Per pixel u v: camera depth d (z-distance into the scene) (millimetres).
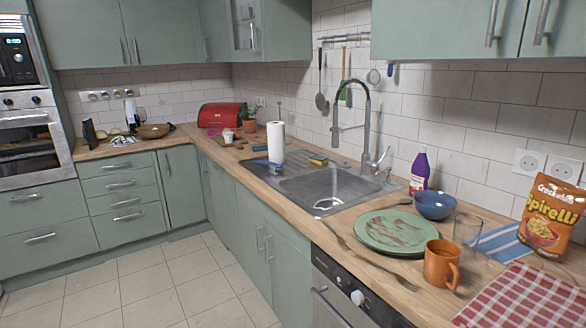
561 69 864
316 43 1782
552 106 899
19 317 1910
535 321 657
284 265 1410
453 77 1133
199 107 2955
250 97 2750
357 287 917
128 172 2250
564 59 640
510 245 916
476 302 709
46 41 2002
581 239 906
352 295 910
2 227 1951
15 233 1994
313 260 1120
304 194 1561
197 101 2930
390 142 1458
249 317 1837
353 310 969
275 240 1440
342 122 1730
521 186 1014
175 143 2333
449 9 771
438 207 1121
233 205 1911
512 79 972
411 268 841
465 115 1125
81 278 2234
